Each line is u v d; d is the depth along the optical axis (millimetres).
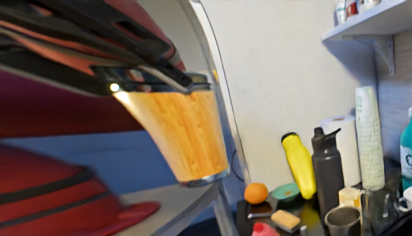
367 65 952
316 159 546
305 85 836
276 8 739
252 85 747
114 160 1937
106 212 669
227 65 698
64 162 650
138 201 797
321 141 534
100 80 335
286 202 734
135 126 591
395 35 825
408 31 765
